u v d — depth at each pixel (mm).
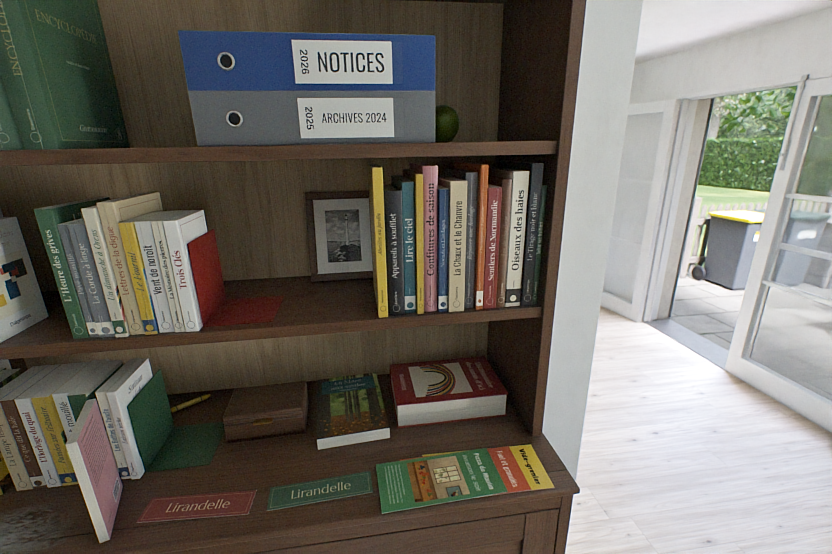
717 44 3010
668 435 2430
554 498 657
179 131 761
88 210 545
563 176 616
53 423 637
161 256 580
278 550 607
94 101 606
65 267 570
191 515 612
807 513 1905
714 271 4967
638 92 3860
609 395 2828
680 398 2780
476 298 676
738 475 2130
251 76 527
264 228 839
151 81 730
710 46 3069
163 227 569
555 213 633
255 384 945
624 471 2169
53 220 549
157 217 598
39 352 588
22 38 484
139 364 712
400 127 573
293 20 733
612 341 3600
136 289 588
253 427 761
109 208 553
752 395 2798
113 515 606
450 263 647
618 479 2118
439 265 650
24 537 583
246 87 530
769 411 2629
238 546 592
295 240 856
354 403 838
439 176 716
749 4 2231
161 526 596
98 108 615
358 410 815
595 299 1037
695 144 3527
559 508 669
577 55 565
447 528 643
